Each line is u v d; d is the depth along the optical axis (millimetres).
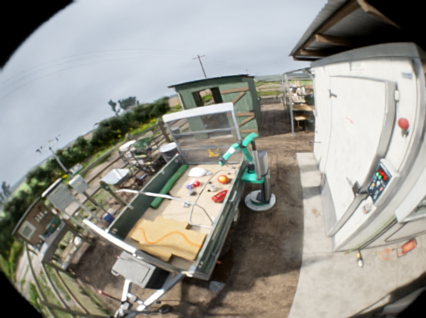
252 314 872
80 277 1283
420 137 259
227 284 1308
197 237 1366
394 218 640
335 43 539
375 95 496
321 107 2016
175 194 2200
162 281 1036
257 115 5577
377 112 543
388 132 518
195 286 1330
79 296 858
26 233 867
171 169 2571
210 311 981
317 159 2783
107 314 688
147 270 974
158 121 5395
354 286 734
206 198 1991
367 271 812
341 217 1183
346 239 1061
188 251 1234
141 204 1934
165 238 1409
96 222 2638
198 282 1379
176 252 1239
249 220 2111
